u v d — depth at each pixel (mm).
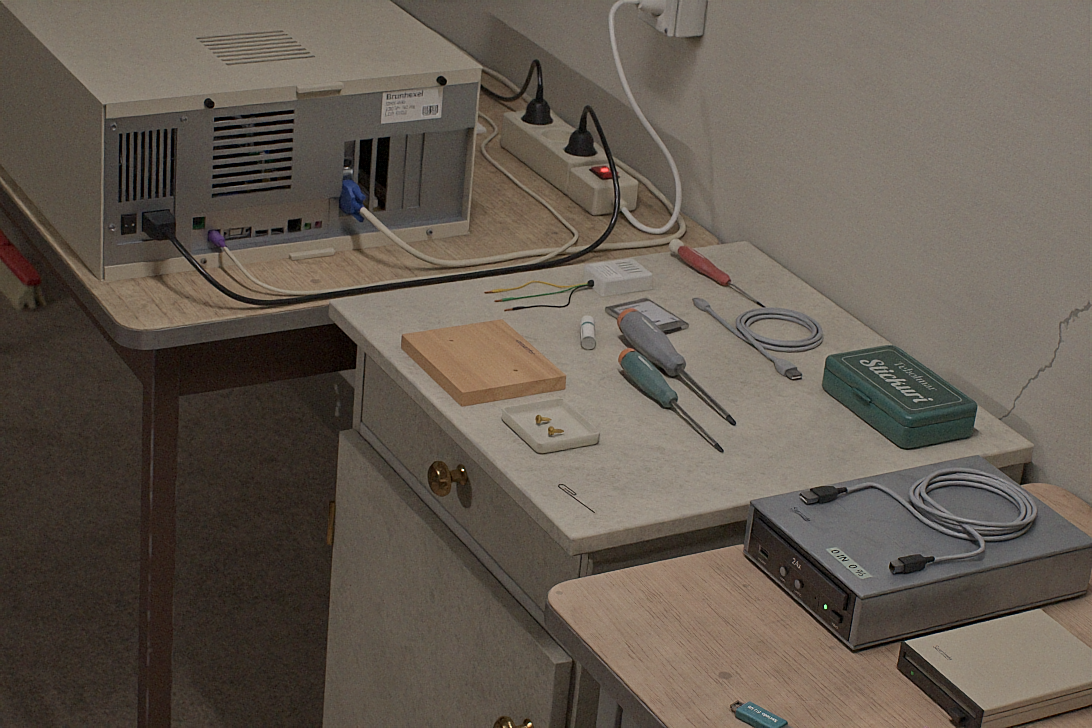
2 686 3096
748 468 2183
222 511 3543
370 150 2825
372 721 2510
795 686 1906
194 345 2470
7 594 3291
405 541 2371
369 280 2525
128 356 2530
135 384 3879
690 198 2771
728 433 2242
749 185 2660
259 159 2494
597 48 2907
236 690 3135
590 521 2072
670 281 2542
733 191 2690
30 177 2626
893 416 2244
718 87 2687
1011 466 2290
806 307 2513
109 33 2567
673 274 2559
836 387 2318
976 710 1857
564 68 2984
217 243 2507
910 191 2408
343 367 2572
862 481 2106
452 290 2473
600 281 2491
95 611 3273
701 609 1997
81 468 3620
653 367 2299
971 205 2327
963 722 1873
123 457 3661
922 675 1912
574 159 2768
